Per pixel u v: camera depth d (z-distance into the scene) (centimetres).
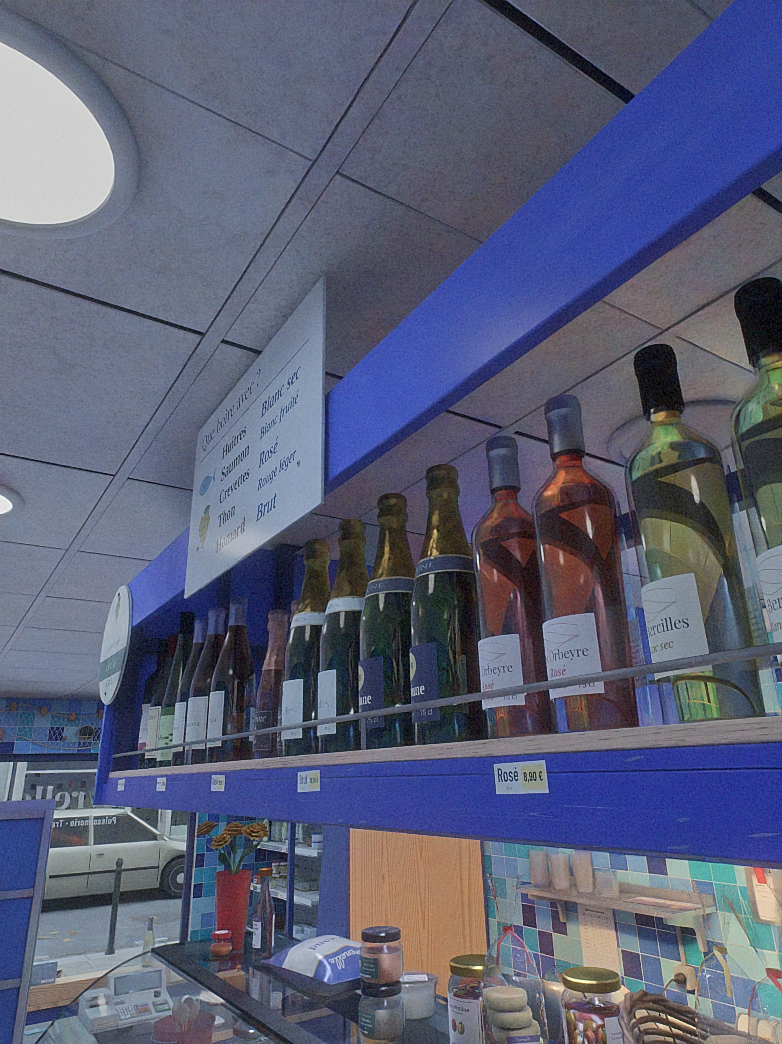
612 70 66.7
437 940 370.4
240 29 62.1
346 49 64.1
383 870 366.0
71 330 102.6
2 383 115.6
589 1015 86.5
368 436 75.2
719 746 37.6
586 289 50.4
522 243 57.8
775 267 93.1
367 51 64.3
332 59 64.9
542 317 53.9
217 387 118.2
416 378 68.6
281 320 101.3
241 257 89.0
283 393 96.4
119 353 108.3
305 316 94.3
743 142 41.2
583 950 334.5
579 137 73.6
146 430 131.6
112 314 99.3
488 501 171.1
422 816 58.2
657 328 105.7
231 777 95.1
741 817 35.9
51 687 477.8
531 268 56.2
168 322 102.5
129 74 65.9
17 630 298.3
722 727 37.8
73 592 242.6
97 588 238.5
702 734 38.7
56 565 212.3
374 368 76.7
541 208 56.4
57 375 113.7
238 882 174.7
